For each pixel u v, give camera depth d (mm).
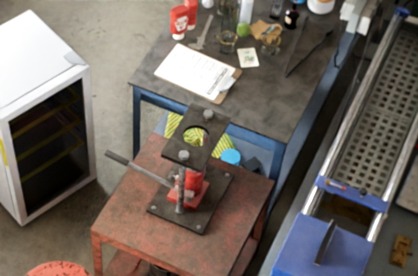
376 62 3682
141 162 3634
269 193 3567
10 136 3583
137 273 3891
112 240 3427
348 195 3266
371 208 3252
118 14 5020
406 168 3660
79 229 4165
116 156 3459
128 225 3451
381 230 3478
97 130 4520
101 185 4317
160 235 3426
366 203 3246
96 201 4261
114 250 4100
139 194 3539
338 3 3949
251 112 3567
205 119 3253
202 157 3149
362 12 3296
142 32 4938
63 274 3540
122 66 4784
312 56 3755
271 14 3871
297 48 3782
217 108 3577
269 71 3701
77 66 3626
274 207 4255
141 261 3927
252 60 3736
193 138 4218
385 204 3244
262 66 3717
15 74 3595
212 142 3190
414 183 3613
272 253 3409
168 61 3721
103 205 4247
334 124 3793
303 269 2980
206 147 3176
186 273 3347
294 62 3733
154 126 4540
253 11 3912
